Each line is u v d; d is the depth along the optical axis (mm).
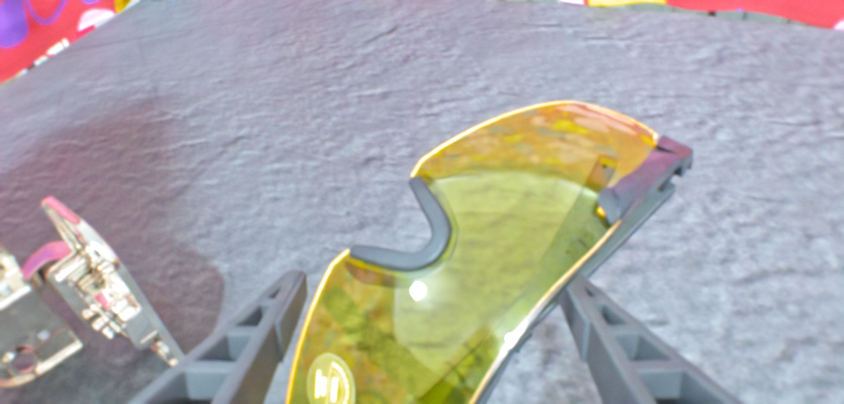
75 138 425
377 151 361
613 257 272
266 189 345
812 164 304
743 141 326
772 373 216
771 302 241
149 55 524
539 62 421
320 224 316
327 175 348
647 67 399
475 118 375
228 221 327
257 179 354
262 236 314
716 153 320
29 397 250
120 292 215
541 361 235
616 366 101
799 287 245
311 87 434
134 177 374
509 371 234
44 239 336
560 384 226
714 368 222
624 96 375
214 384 103
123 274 199
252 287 286
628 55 415
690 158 156
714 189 299
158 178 369
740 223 278
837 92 352
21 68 544
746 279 252
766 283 249
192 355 107
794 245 263
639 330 113
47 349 259
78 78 509
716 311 242
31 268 235
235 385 97
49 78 520
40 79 522
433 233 136
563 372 230
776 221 276
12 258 226
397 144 364
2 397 251
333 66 456
